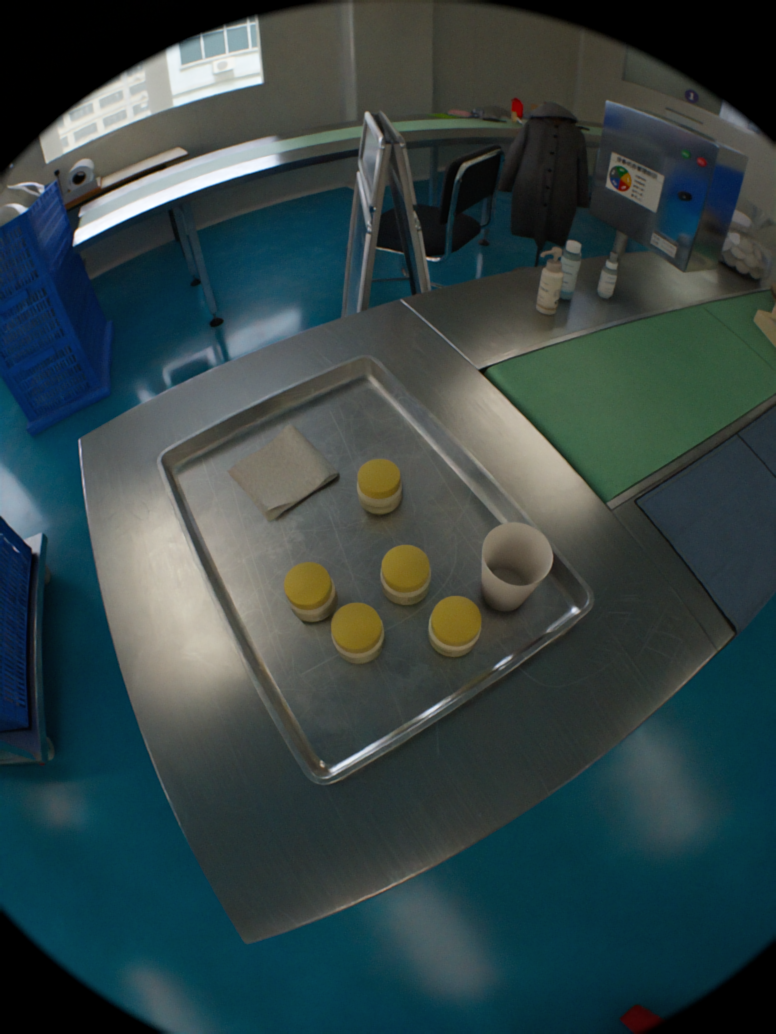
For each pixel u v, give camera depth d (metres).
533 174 1.731
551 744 0.491
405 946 0.922
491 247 2.524
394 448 0.691
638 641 0.547
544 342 0.826
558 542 0.617
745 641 1.314
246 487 0.657
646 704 0.507
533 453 0.691
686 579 0.587
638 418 0.734
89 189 1.794
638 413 0.740
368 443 0.696
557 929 0.926
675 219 0.739
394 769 0.482
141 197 1.514
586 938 0.900
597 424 0.724
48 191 1.239
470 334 0.835
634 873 0.988
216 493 0.656
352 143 1.685
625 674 0.527
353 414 0.726
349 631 0.508
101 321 2.057
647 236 0.834
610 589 0.583
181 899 0.957
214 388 0.774
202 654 0.544
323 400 0.743
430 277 2.309
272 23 1.653
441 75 2.553
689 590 0.578
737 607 0.560
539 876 1.014
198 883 0.990
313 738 0.495
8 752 0.919
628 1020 0.690
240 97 2.134
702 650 0.536
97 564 0.605
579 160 1.646
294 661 0.538
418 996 0.836
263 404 0.707
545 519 0.635
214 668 0.536
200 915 0.938
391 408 0.731
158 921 0.909
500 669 0.501
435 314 0.868
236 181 1.506
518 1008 0.795
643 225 0.824
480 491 0.648
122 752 1.167
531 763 0.481
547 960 0.876
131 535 0.628
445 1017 0.793
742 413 0.757
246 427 0.714
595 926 0.917
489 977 0.861
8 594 1.128
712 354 0.848
